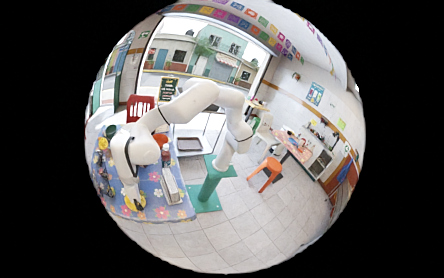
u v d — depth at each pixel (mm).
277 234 852
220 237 766
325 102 2054
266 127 2257
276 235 838
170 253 361
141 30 813
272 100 3722
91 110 799
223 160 733
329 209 1172
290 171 2171
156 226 608
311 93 2428
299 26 726
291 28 1027
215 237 753
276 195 1489
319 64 1765
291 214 1178
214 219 952
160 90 2223
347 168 1206
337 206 610
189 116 297
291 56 2728
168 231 628
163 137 634
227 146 688
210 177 699
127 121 962
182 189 453
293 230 883
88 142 510
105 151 336
